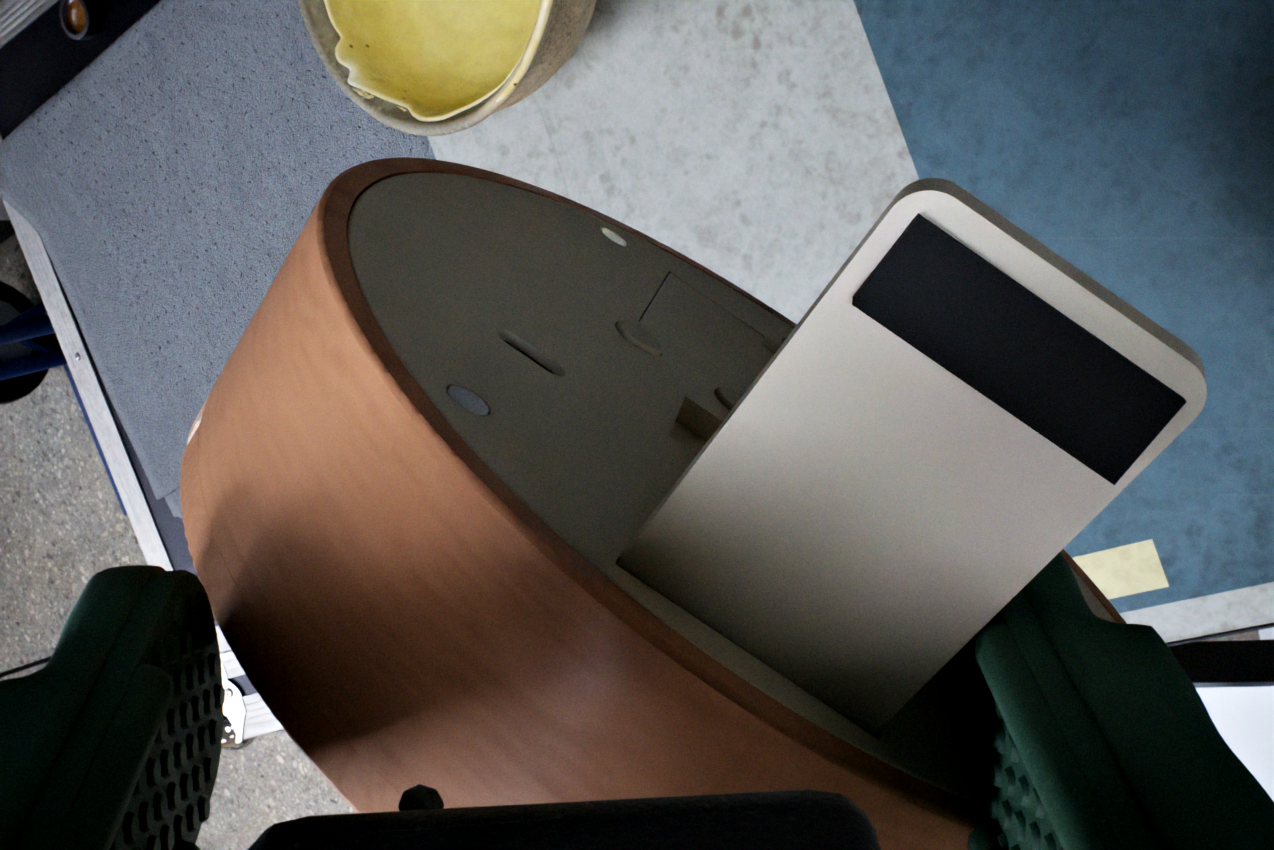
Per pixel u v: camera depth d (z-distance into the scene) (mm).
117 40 1061
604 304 225
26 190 1152
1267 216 475
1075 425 132
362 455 161
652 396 204
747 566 152
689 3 567
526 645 151
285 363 176
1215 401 497
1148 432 132
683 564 154
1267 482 495
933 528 144
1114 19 485
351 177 206
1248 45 465
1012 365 131
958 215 129
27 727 133
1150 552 522
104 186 1123
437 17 600
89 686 140
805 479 145
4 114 1190
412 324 175
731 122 570
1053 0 494
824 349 138
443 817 73
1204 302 492
